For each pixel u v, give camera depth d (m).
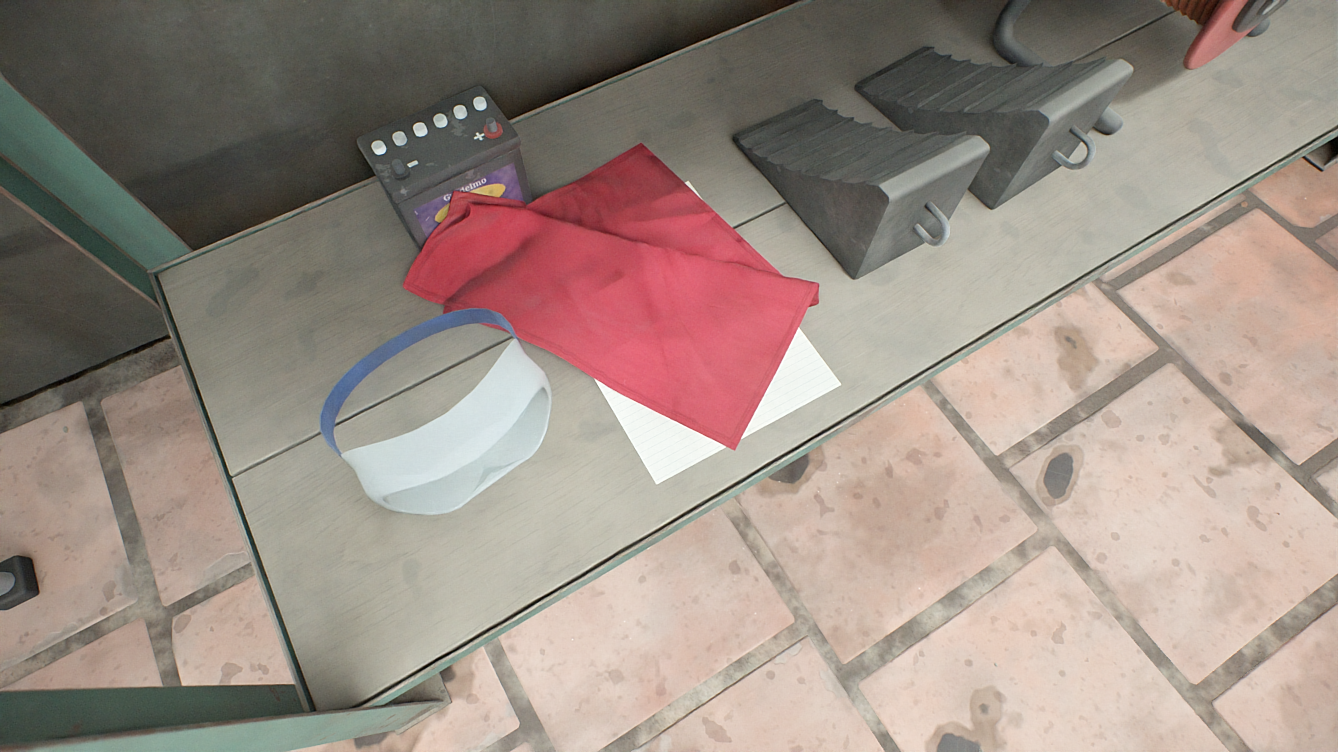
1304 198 0.799
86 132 0.507
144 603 0.595
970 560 0.618
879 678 0.577
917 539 0.626
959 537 0.627
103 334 0.659
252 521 0.462
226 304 0.533
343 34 0.546
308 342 0.520
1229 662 0.587
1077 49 0.666
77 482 0.637
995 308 0.541
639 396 0.503
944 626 0.595
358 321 0.528
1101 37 0.673
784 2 0.783
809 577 0.610
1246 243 0.771
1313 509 0.643
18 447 0.651
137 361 0.693
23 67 0.456
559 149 0.604
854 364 0.518
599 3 0.651
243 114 0.556
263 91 0.549
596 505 0.470
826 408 0.503
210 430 0.491
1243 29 0.560
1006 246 0.566
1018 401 0.686
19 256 0.556
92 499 0.631
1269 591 0.611
